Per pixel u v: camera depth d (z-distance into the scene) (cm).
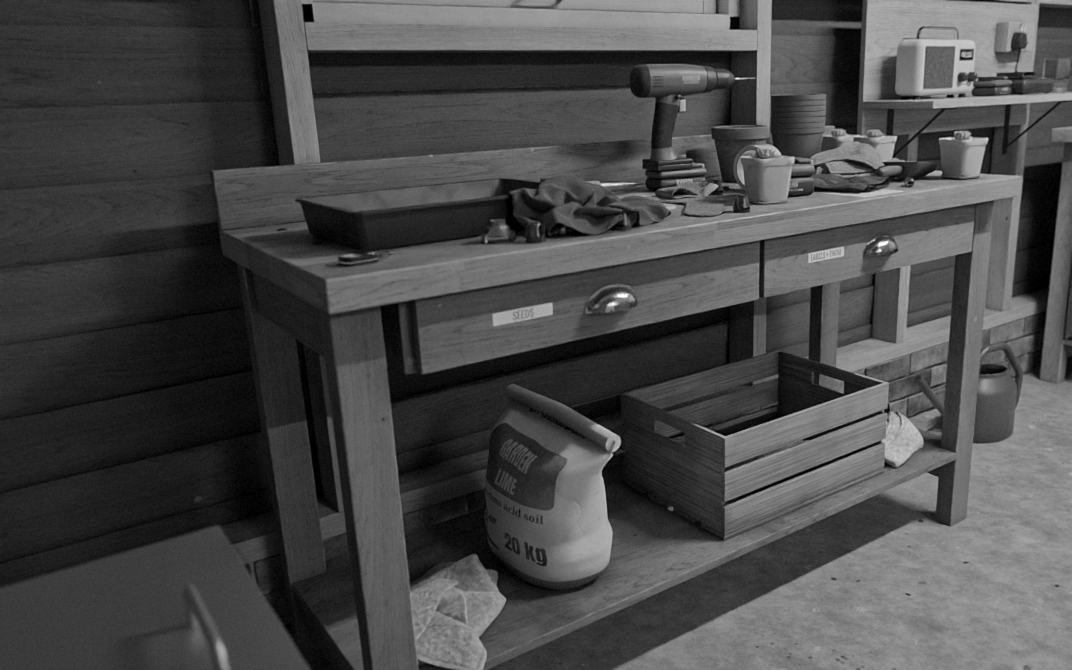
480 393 200.3
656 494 190.9
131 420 158.1
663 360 232.0
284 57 151.6
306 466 161.1
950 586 192.6
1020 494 233.9
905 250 180.4
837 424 188.7
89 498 156.6
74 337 149.8
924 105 225.2
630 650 173.9
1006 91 252.7
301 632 167.1
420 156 167.4
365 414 119.3
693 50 204.4
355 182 161.0
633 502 191.9
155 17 148.2
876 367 271.2
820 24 241.7
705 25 212.3
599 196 146.1
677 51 207.5
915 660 168.5
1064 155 299.0
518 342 129.0
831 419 187.1
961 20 258.7
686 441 178.7
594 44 188.0
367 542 123.4
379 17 165.8
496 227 128.7
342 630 149.1
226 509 171.2
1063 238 304.5
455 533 180.7
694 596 191.6
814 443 185.3
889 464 206.1
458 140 185.1
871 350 269.4
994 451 261.1
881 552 207.2
